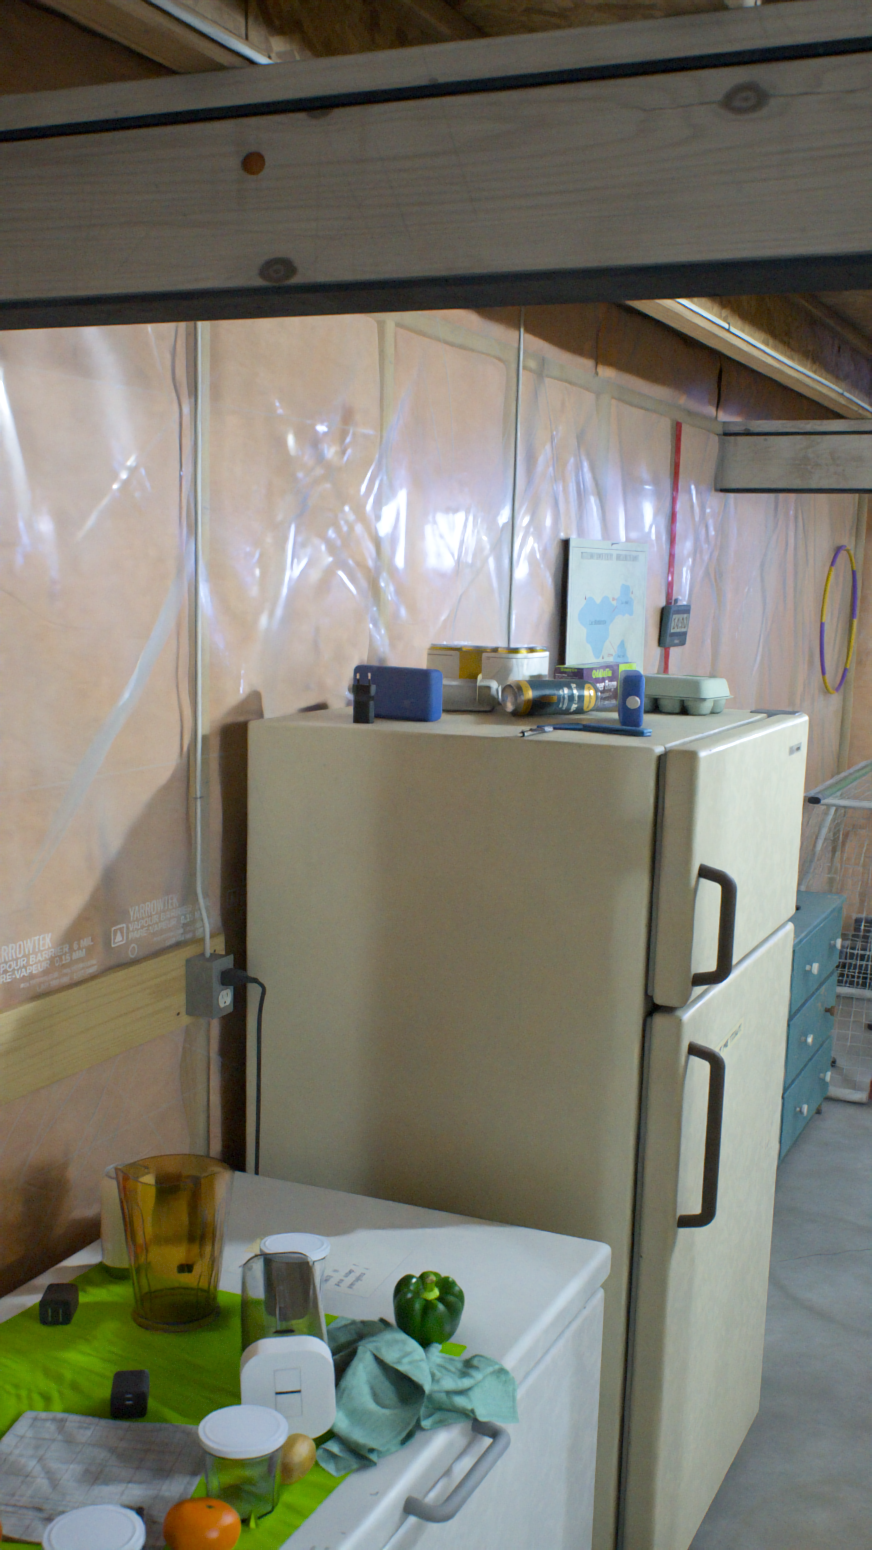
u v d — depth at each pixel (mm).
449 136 1476
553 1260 2120
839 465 4831
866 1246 4036
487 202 1472
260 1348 1642
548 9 1961
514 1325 1934
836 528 6752
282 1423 1546
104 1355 1837
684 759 2157
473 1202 2403
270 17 1641
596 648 4000
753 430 4905
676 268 1411
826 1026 4841
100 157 1626
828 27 1321
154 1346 1860
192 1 1517
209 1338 1883
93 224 1642
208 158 1578
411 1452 1651
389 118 1496
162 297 1622
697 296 1522
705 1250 2485
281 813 2425
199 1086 2548
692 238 1403
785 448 4887
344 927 2414
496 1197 2386
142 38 1464
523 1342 1897
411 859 2349
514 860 2283
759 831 2520
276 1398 1637
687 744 2223
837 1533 2819
